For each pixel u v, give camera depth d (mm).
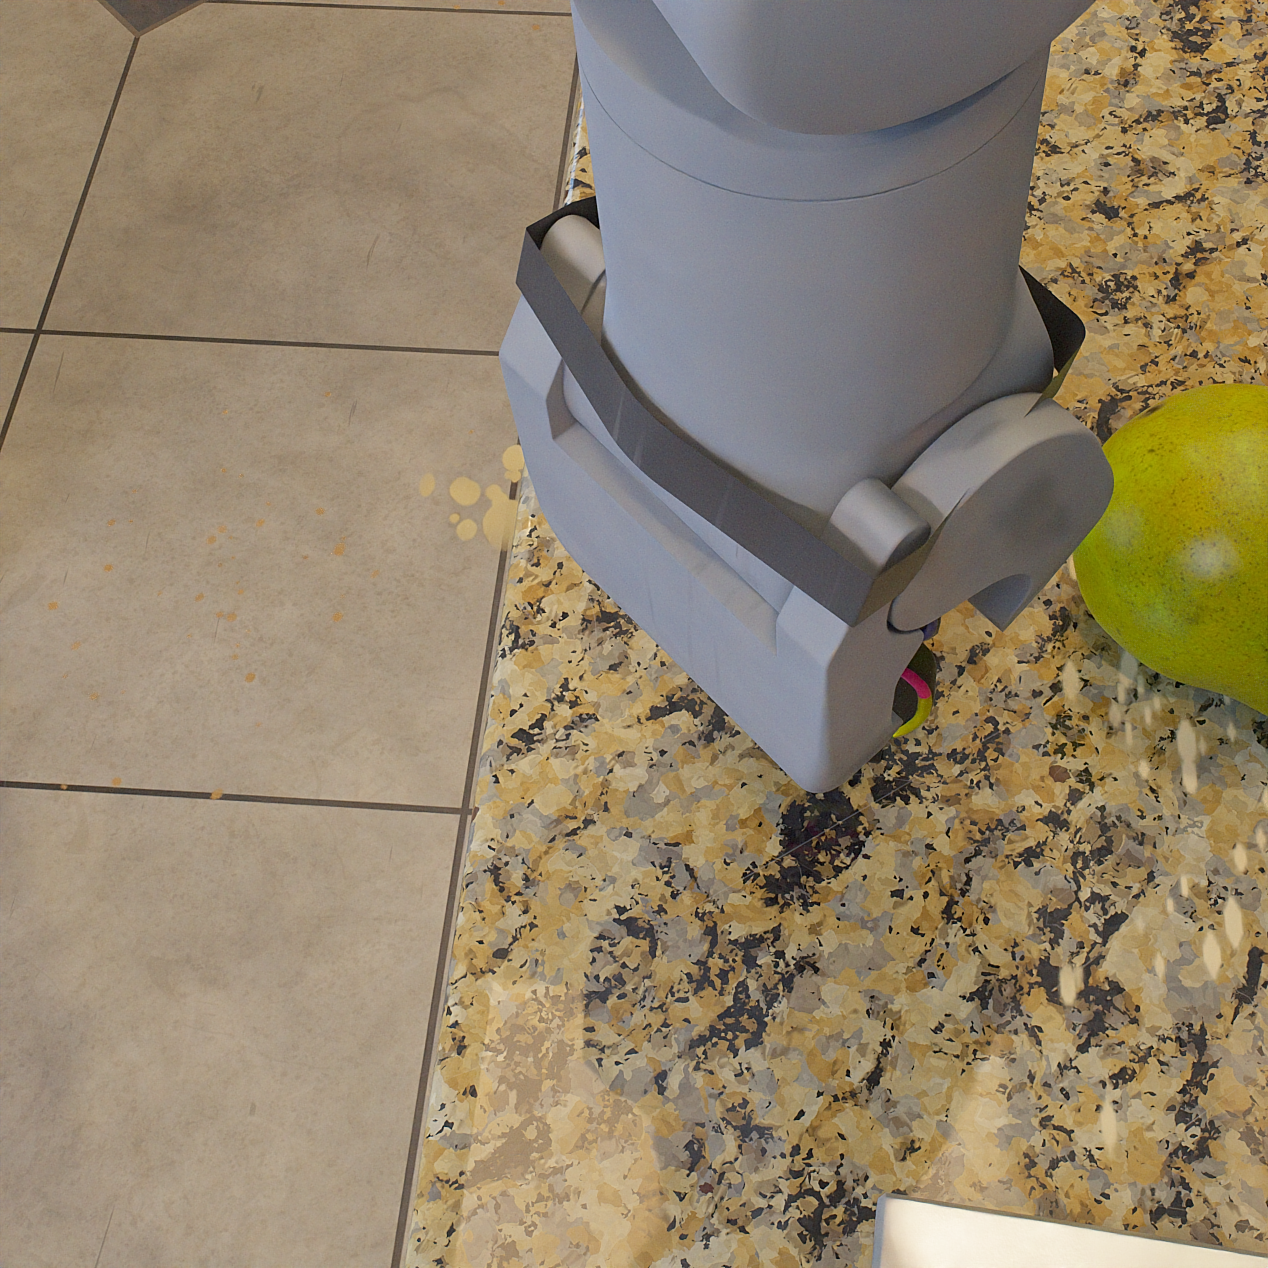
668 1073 469
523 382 394
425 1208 453
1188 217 620
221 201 1905
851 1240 446
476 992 482
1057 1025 473
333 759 1556
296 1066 1417
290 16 2054
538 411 398
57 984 1457
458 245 1864
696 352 332
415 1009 1438
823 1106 463
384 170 1923
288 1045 1425
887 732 421
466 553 1664
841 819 505
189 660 1611
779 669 381
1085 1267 432
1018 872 495
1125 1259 433
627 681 530
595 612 543
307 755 1558
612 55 287
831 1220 449
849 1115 462
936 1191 452
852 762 415
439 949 1463
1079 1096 463
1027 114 301
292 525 1685
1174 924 487
